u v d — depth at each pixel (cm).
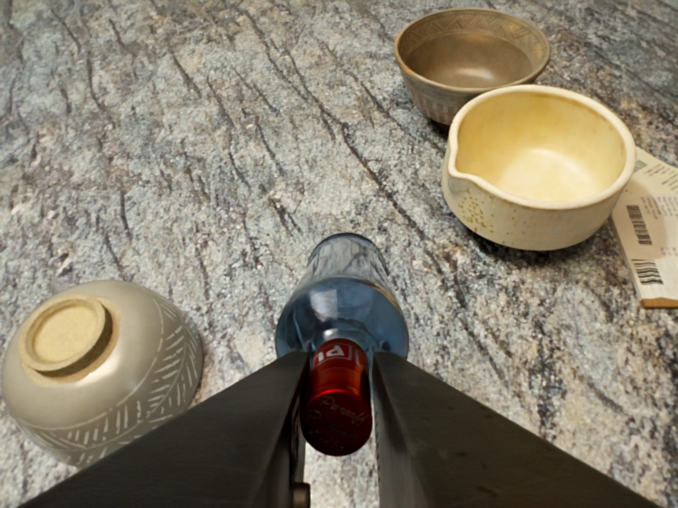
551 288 33.4
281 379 9.1
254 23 58.0
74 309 27.8
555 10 54.7
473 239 36.4
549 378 29.6
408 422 6.7
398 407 7.4
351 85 49.1
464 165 38.1
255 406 7.4
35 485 28.2
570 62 48.6
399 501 6.6
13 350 27.1
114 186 42.9
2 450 29.6
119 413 26.2
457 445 5.8
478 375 30.1
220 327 33.5
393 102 47.0
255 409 7.2
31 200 42.6
